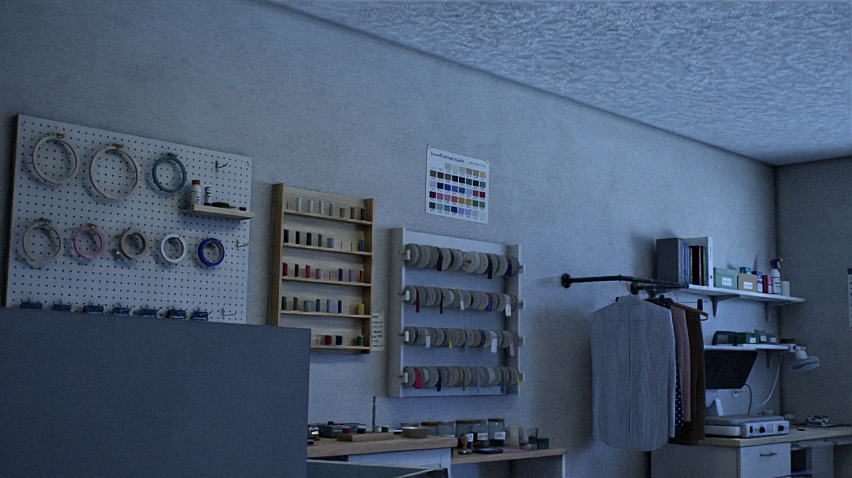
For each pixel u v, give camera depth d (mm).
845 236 6524
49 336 982
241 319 3643
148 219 3402
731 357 5593
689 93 5087
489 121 4767
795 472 6056
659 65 4616
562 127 5183
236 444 1275
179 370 1171
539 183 5010
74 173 3192
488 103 4772
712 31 4133
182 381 1176
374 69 4251
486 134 4745
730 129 5854
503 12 3945
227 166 3648
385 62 4301
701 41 4264
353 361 4049
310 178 3958
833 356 6505
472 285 4597
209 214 3542
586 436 5139
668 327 4753
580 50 4412
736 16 3951
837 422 6447
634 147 5660
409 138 4372
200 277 3532
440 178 4492
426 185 4424
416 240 4340
